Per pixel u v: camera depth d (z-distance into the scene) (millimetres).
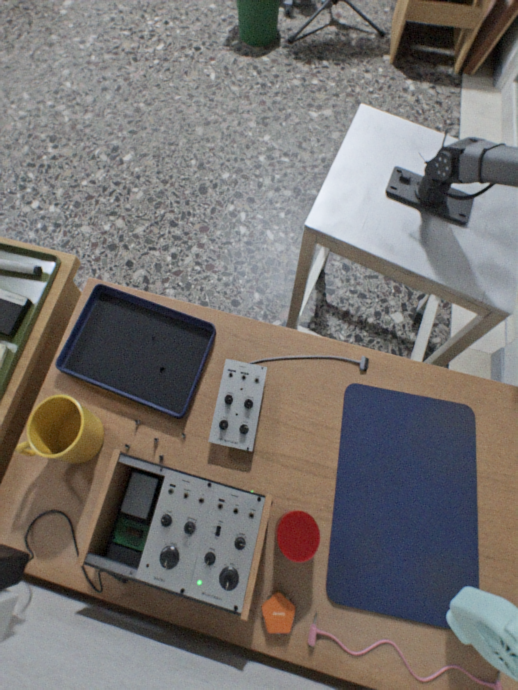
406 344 1495
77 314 710
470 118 1921
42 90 1990
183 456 621
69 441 624
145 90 1989
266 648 530
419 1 1807
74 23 2183
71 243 1658
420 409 643
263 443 629
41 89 1993
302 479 609
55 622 470
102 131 1887
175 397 651
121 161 1819
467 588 510
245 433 610
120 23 2182
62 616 493
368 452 619
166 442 629
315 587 556
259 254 1638
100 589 555
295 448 626
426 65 2062
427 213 838
